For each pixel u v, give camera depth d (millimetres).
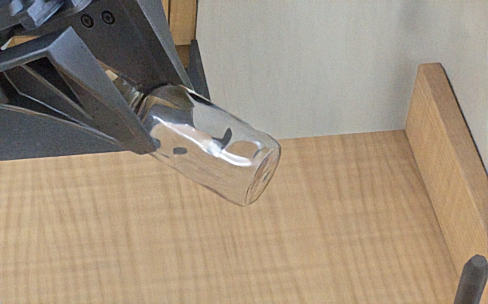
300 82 1488
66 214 959
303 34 1454
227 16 1934
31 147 2217
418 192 997
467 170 918
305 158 1014
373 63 1187
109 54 707
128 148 672
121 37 696
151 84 704
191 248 945
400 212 981
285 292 922
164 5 2199
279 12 1570
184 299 912
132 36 692
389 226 971
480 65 920
